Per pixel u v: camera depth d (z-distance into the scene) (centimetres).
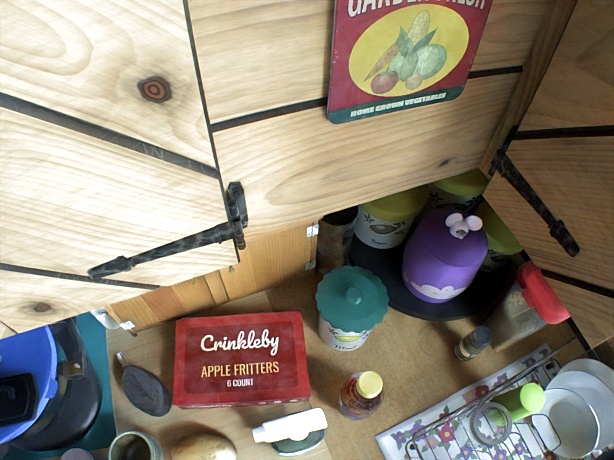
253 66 25.0
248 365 69.6
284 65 25.8
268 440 43.2
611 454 56.2
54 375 53.8
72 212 25.5
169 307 73.3
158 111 22.3
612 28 22.7
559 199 34.0
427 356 76.5
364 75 28.2
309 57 26.0
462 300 80.7
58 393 56.2
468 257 68.2
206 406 67.7
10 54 15.5
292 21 23.3
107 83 19.4
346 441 66.9
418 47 27.7
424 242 70.6
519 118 38.4
